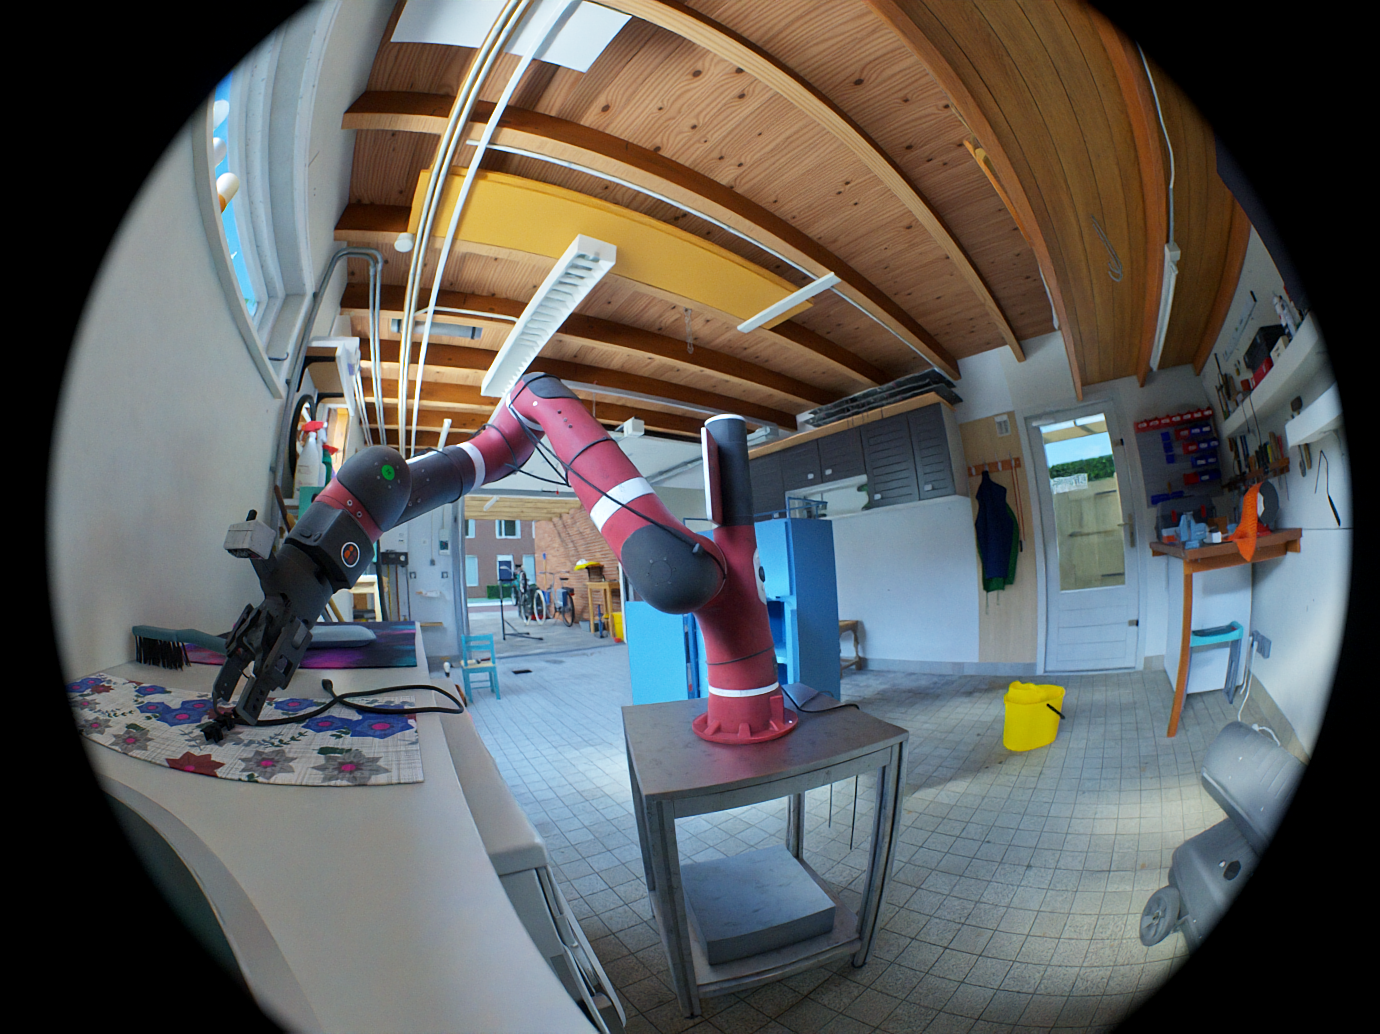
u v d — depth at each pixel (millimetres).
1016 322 2199
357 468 346
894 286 2049
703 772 594
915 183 1227
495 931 89
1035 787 1113
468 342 2342
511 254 1447
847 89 807
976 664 2791
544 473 5036
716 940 576
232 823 70
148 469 222
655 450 4474
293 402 980
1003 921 533
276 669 198
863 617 3696
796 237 1611
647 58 708
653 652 2397
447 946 73
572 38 509
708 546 694
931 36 315
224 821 67
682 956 498
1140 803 636
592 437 660
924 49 327
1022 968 330
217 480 517
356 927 61
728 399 3765
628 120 982
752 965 553
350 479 334
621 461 659
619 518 625
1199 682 968
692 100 911
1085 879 500
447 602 4652
